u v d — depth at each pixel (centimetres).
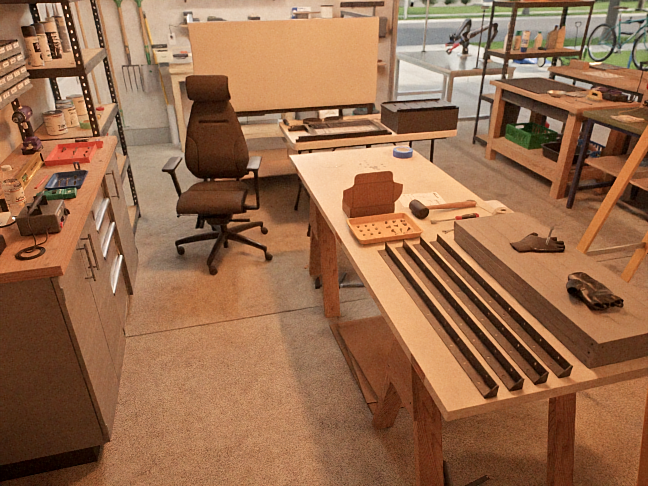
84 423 183.6
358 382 230.2
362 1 554.4
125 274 274.3
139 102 546.3
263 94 375.4
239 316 277.5
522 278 152.5
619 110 369.3
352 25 367.0
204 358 246.9
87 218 200.9
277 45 361.1
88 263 193.3
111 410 198.7
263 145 449.2
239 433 205.8
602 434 203.7
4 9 269.3
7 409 172.1
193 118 307.9
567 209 401.4
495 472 188.5
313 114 570.9
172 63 534.4
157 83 535.7
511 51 499.1
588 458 193.6
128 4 499.8
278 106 382.5
